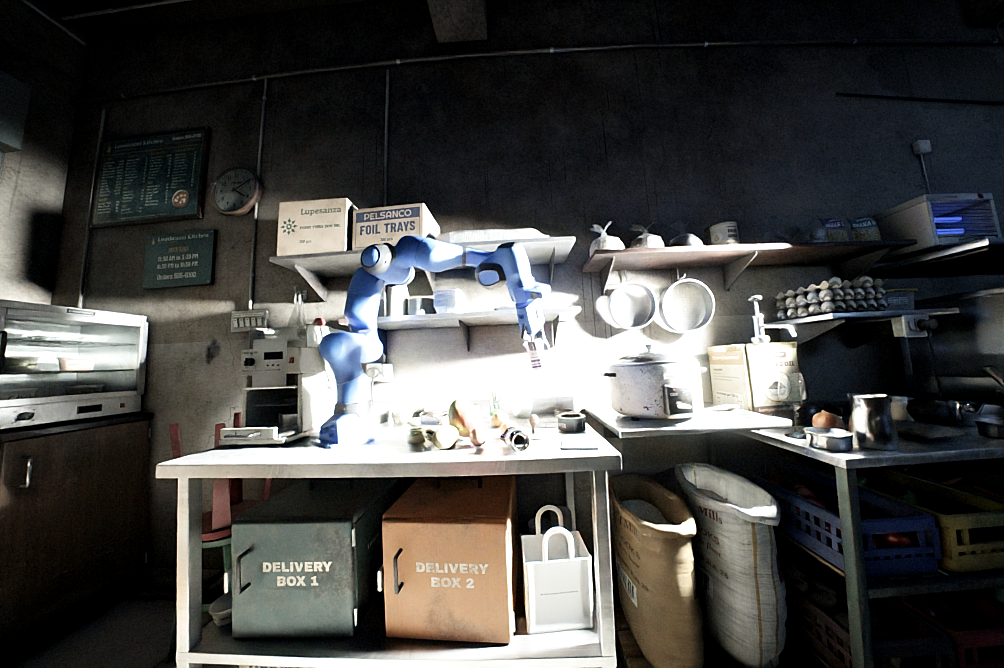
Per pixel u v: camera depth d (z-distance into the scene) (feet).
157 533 4.365
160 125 5.024
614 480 3.796
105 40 5.252
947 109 4.598
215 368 4.575
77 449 3.651
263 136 4.915
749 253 3.869
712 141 4.663
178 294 4.711
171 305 4.698
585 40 4.900
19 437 3.172
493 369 4.439
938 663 2.222
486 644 2.431
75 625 3.576
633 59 4.840
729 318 4.397
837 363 4.284
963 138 4.544
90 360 4.170
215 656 2.359
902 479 3.168
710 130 4.681
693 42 4.751
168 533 4.360
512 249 2.596
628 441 4.284
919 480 3.016
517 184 4.690
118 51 5.215
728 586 2.727
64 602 3.419
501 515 2.608
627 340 4.416
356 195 4.762
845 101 4.662
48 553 3.329
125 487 4.118
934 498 2.957
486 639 2.427
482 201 4.682
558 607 2.542
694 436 4.260
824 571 3.324
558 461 2.331
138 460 4.298
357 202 4.750
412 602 2.508
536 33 4.941
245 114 4.974
